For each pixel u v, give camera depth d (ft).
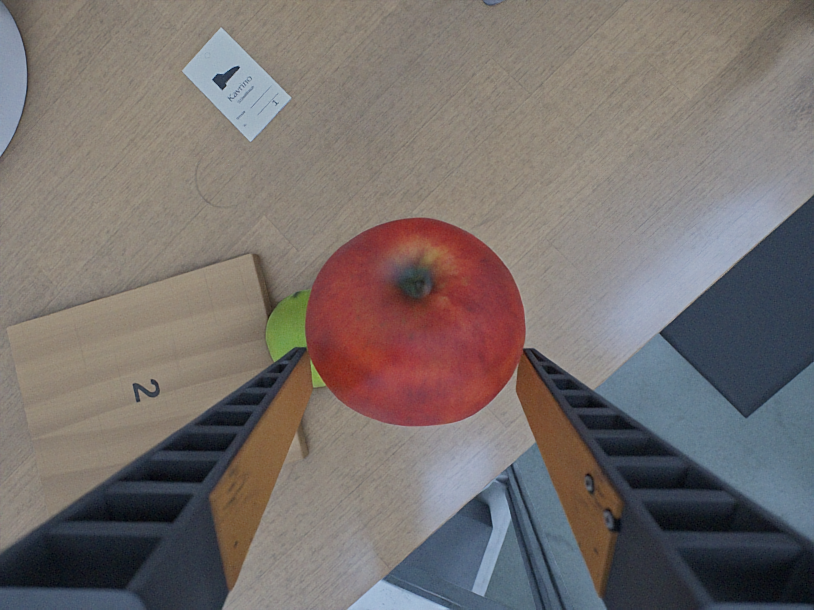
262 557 1.071
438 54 1.032
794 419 3.412
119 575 0.207
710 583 0.197
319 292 0.361
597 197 0.979
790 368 3.407
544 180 0.995
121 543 0.199
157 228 1.123
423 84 1.036
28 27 1.185
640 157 0.968
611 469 0.240
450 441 1.014
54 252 1.162
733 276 3.473
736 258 0.938
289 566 1.061
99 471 1.090
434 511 1.016
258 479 0.289
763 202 0.933
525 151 1.001
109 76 1.149
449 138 1.025
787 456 3.414
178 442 0.276
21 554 0.190
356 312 0.328
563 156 0.990
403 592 1.673
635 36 0.973
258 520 0.289
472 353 0.322
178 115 1.120
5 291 1.181
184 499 0.226
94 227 1.148
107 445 1.088
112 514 0.232
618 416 0.299
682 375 3.526
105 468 1.088
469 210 1.016
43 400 1.114
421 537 1.019
